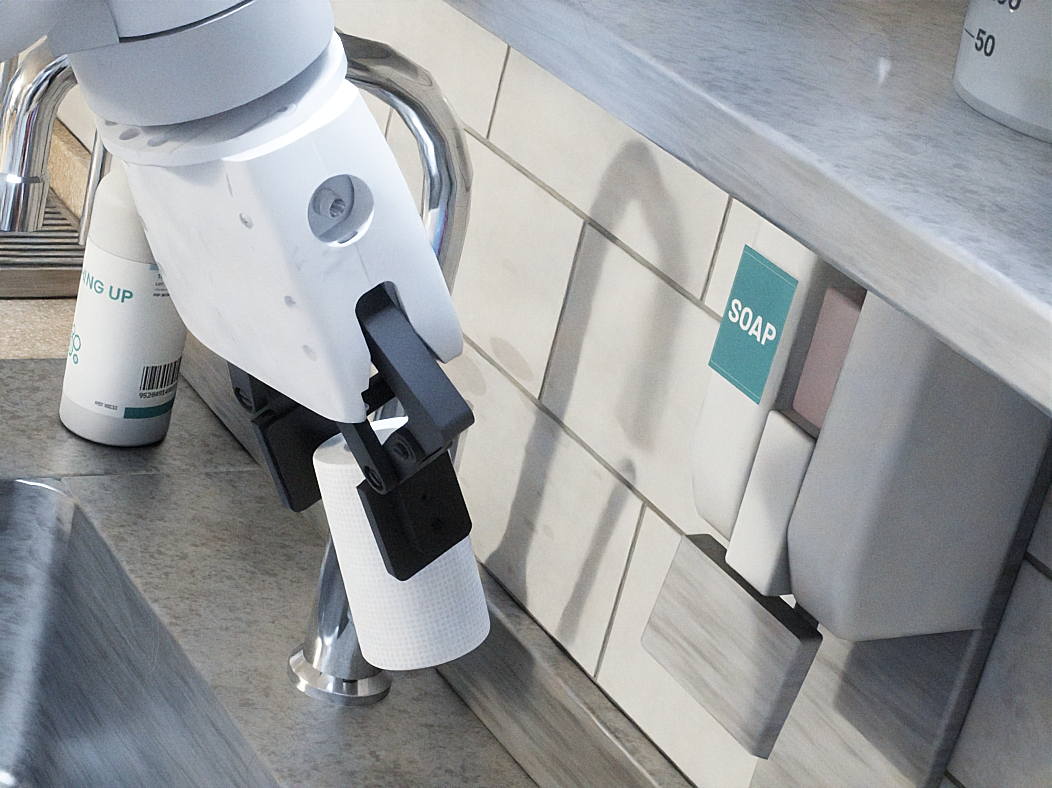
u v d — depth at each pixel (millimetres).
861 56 656
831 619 825
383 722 1150
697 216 1029
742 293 850
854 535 803
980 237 518
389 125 1266
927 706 892
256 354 704
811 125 573
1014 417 810
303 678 1158
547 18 642
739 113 572
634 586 1080
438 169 1052
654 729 1070
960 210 534
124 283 1311
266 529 1308
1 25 528
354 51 1000
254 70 630
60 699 1326
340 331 666
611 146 1084
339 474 748
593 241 1100
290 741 1116
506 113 1161
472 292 1195
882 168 552
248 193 643
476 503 1198
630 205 1073
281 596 1242
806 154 551
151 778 1216
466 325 1201
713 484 871
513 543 1168
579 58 629
